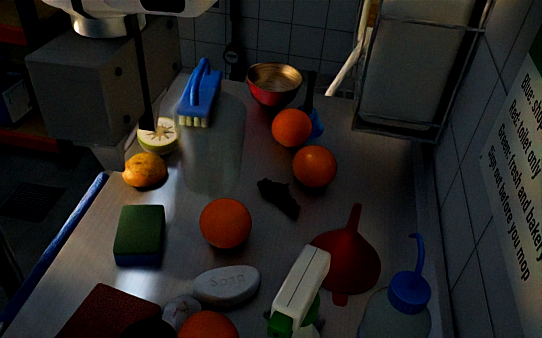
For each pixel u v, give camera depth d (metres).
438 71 0.730
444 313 0.593
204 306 0.643
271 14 2.056
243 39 2.155
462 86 0.728
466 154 0.655
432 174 0.799
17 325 0.604
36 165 2.127
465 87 0.715
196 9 0.306
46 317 0.615
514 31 0.558
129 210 0.724
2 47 2.424
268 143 0.927
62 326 0.607
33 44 1.732
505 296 0.464
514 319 0.438
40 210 1.924
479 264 0.542
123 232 0.690
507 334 0.447
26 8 1.643
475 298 0.538
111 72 0.318
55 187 2.026
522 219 0.443
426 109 0.776
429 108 0.774
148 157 0.814
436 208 0.736
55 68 0.309
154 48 0.380
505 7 0.603
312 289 0.363
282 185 0.833
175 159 0.871
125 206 0.730
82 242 0.710
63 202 1.969
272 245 0.732
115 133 0.335
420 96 0.763
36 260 1.741
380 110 0.792
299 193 0.826
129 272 0.676
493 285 0.495
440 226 0.721
